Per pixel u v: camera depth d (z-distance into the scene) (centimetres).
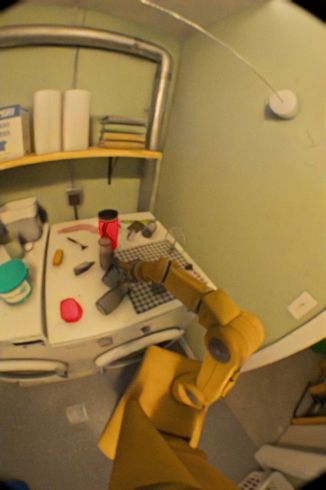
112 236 65.2
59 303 46.7
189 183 84.1
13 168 61.0
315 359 99.8
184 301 25.3
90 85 51.2
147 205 113.4
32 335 34.9
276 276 47.5
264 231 50.2
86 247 71.1
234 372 16.8
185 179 86.4
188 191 86.6
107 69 47.4
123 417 15.2
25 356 42.5
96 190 98.9
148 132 79.7
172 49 46.4
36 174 71.5
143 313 50.4
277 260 46.6
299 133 27.1
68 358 60.3
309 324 33.1
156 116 71.8
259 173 46.0
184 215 95.1
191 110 64.3
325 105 15.7
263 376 97.4
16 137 39.3
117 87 57.7
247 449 43.4
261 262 53.4
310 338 31.8
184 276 28.6
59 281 53.9
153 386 36.4
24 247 63.2
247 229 57.3
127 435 7.5
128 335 53.2
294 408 62.2
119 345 63.0
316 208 30.3
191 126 68.9
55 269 57.9
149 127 77.4
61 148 52.0
